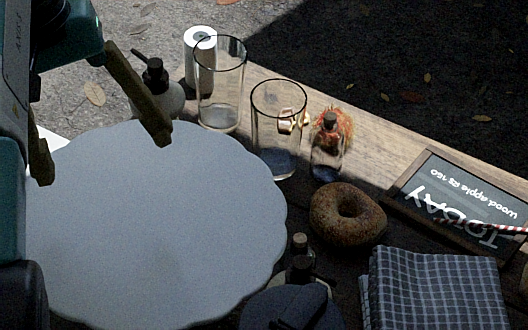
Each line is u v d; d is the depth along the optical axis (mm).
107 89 2862
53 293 1187
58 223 1249
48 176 1188
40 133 1793
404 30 3044
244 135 1522
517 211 1441
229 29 3025
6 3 934
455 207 1442
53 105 2819
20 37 945
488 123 2826
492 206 1445
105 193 1279
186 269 1213
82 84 2871
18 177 849
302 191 1461
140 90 1151
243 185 1293
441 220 1416
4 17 924
